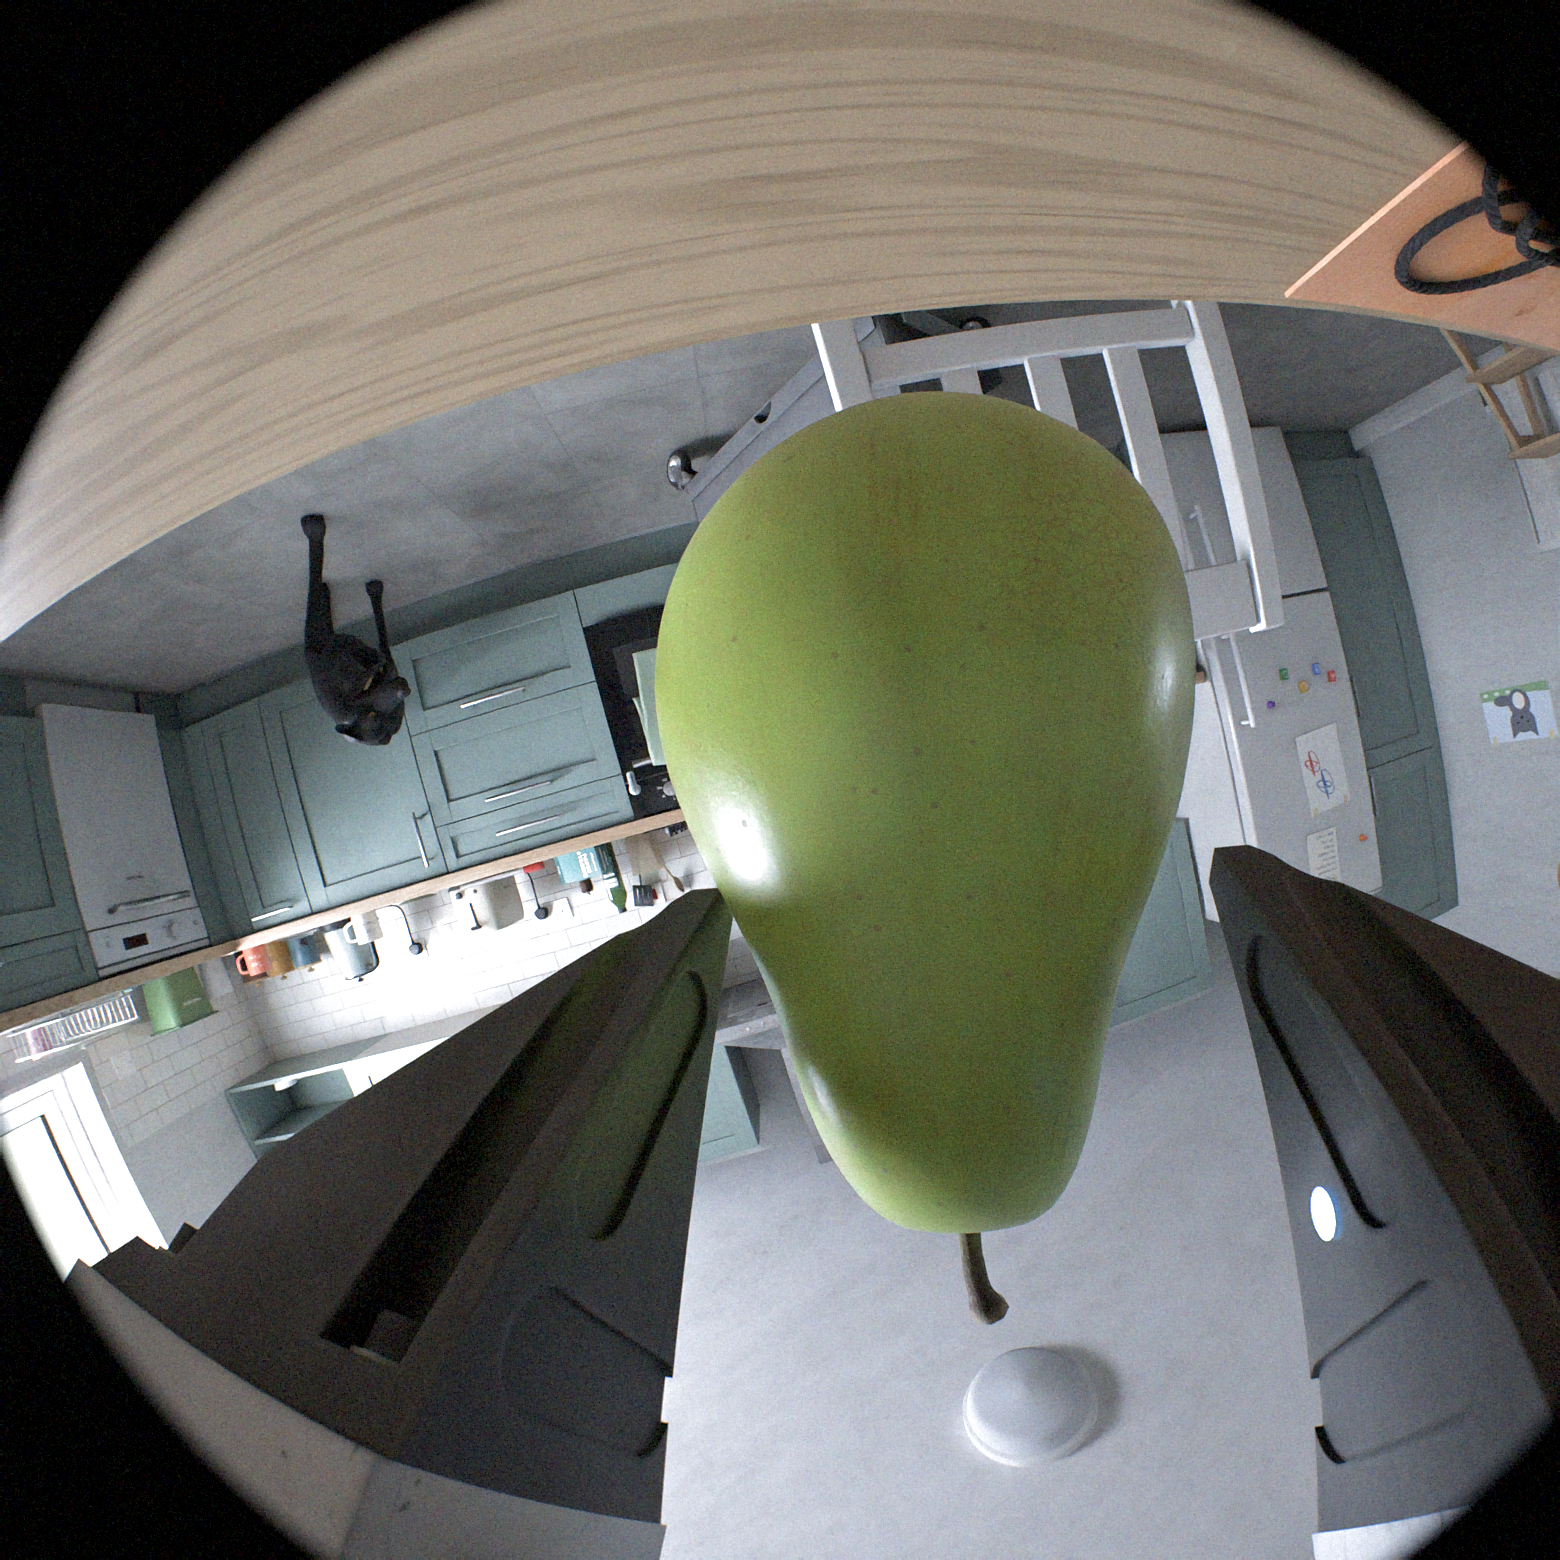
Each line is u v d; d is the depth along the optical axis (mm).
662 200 127
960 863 52
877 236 159
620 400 1202
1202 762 2234
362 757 1727
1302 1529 697
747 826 57
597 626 1781
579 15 70
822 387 1086
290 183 79
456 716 1757
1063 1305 1437
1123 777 54
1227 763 2102
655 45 83
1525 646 1796
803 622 51
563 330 164
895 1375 1355
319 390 144
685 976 68
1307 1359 1043
